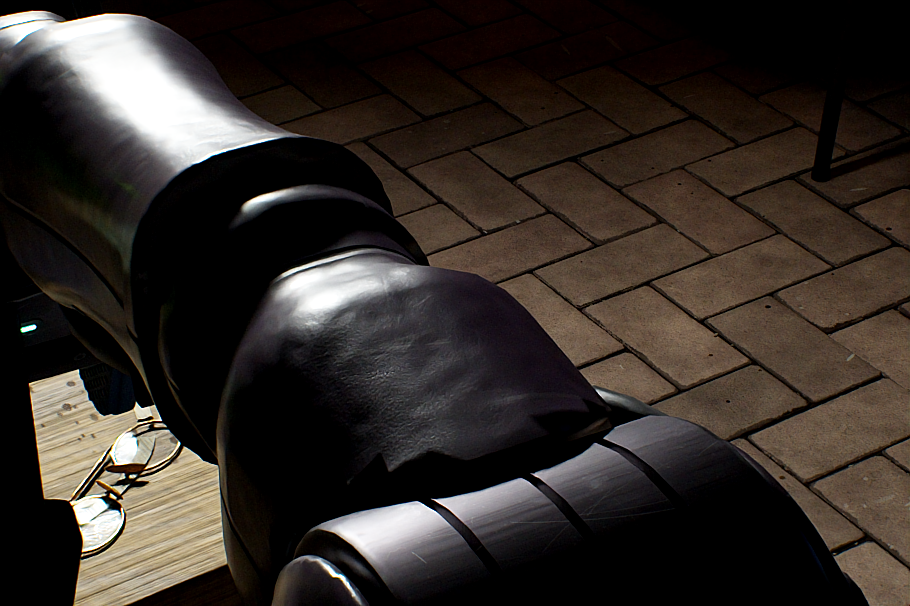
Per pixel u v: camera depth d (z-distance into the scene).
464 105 3.020
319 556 0.277
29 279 0.570
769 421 2.363
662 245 2.682
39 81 0.407
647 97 3.027
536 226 2.728
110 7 3.316
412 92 3.056
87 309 0.400
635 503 0.268
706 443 0.279
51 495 0.969
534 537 0.262
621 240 2.695
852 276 2.612
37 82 0.407
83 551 0.931
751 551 0.264
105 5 3.323
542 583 0.257
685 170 2.852
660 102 3.013
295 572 0.275
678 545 0.263
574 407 0.289
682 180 2.821
